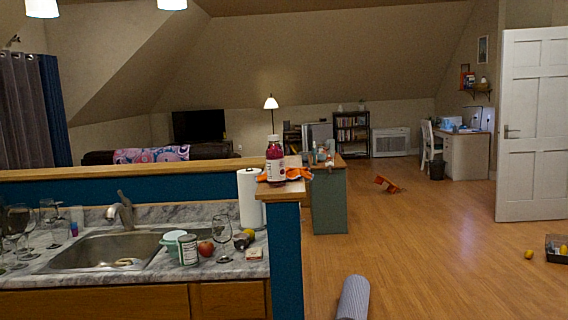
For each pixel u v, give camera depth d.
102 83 5.462
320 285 3.335
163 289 1.612
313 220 4.441
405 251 3.905
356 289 2.847
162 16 5.285
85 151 6.222
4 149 4.288
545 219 4.512
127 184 2.195
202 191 2.190
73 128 5.920
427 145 7.233
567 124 4.341
